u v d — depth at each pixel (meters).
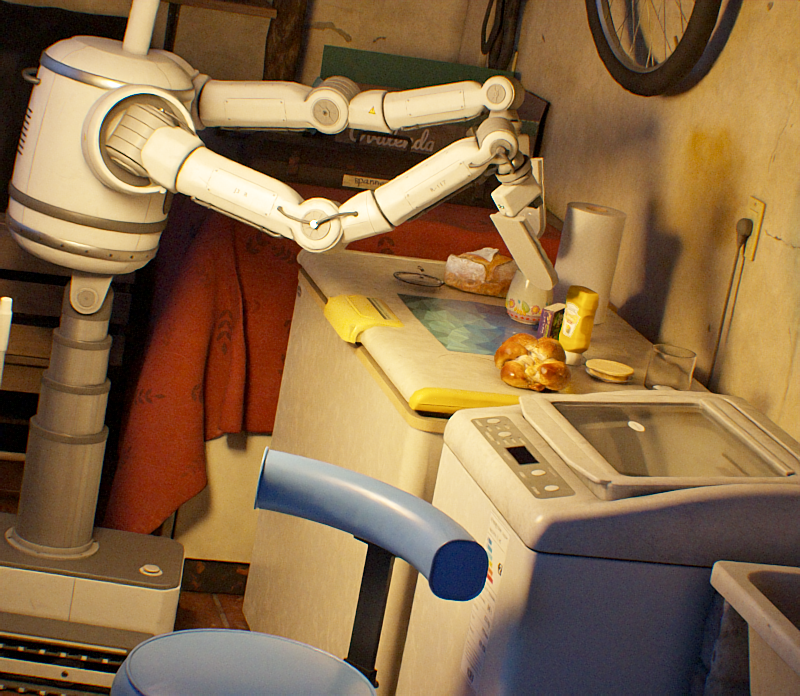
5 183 5.507
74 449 4.628
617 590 3.421
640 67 4.920
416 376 4.030
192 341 5.041
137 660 3.335
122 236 4.465
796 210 4.310
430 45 6.536
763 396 4.361
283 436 4.911
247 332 5.139
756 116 4.537
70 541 4.686
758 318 4.422
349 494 3.473
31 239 4.461
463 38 6.528
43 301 5.275
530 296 4.537
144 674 3.285
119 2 6.293
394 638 4.053
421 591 3.881
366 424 4.252
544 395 3.835
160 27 6.340
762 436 3.711
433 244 5.182
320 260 4.828
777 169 4.413
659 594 3.440
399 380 4.051
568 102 5.648
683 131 4.899
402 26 6.501
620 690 3.471
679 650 3.476
